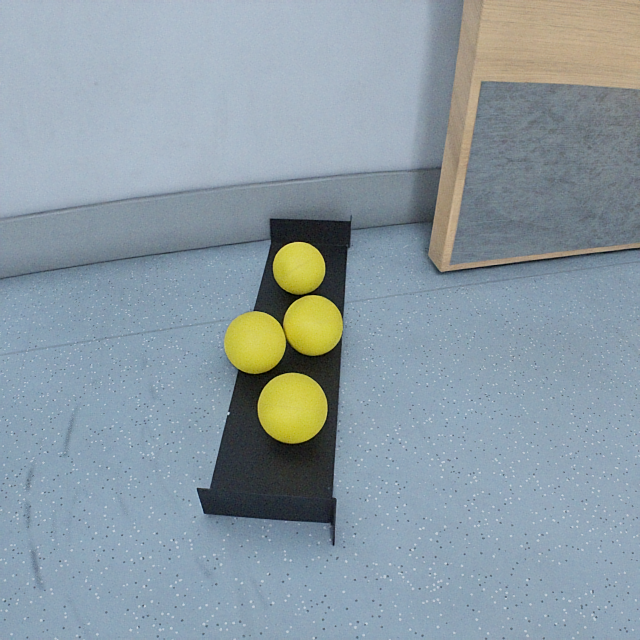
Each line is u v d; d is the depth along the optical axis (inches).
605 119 25.47
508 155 25.48
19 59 22.07
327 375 23.42
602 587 16.24
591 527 18.03
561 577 16.60
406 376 23.69
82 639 14.55
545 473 19.87
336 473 19.80
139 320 25.99
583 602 15.87
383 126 29.55
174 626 15.17
